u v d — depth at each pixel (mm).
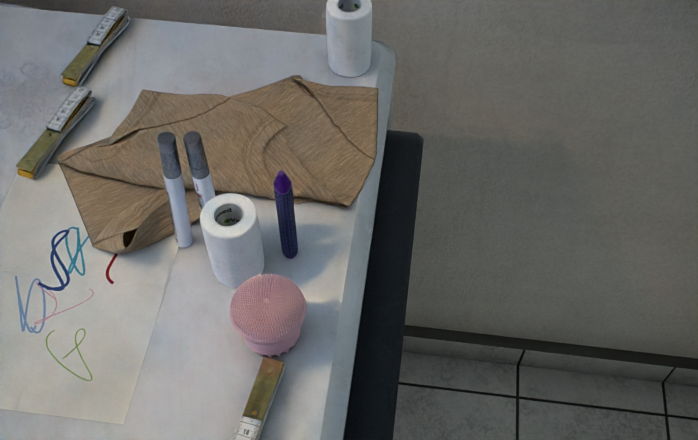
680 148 1106
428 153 1184
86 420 592
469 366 1673
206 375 614
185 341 630
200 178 601
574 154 1144
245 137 740
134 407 598
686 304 1434
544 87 1045
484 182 1223
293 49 827
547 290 1456
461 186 1238
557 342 1614
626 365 1608
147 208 688
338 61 788
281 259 676
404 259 759
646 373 1626
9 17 855
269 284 595
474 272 1438
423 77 1058
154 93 787
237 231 601
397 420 1604
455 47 1008
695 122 1062
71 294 655
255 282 601
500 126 1116
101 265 671
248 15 1009
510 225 1306
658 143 1104
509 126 1114
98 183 720
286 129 753
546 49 992
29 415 594
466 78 1050
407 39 1008
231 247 608
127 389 606
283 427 590
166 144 569
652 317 1486
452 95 1079
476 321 1586
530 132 1119
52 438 584
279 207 617
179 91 791
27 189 718
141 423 591
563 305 1492
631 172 1160
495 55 1011
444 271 1448
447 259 1414
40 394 604
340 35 759
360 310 674
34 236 688
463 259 1407
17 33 840
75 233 690
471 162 1188
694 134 1080
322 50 826
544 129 1110
